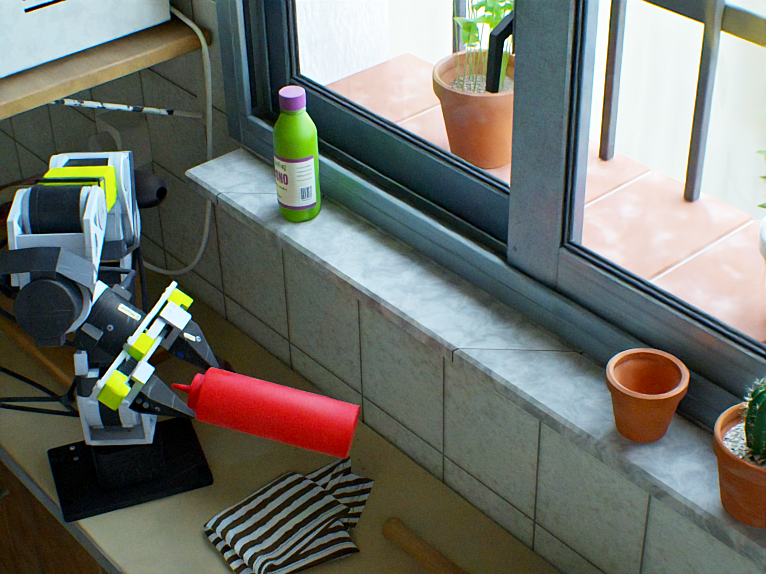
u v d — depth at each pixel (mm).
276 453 1693
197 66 1696
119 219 1507
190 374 1825
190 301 1422
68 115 2071
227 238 1831
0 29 1491
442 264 1450
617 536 1424
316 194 1520
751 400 1101
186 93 1758
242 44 1589
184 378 1818
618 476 1382
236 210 1566
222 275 1887
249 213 1550
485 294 1412
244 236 1792
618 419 1217
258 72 1642
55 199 1323
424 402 1612
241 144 1702
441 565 1495
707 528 1150
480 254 1391
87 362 1552
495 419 1512
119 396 1301
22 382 1817
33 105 1525
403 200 1516
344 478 1642
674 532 1349
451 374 1544
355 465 1673
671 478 1181
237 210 1564
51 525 1816
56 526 1800
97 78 1566
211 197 1600
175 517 1606
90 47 1609
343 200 1549
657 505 1353
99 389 1305
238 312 1895
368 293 1420
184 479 1644
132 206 1522
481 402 1520
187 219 1901
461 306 1394
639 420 1197
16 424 1748
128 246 1530
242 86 1620
